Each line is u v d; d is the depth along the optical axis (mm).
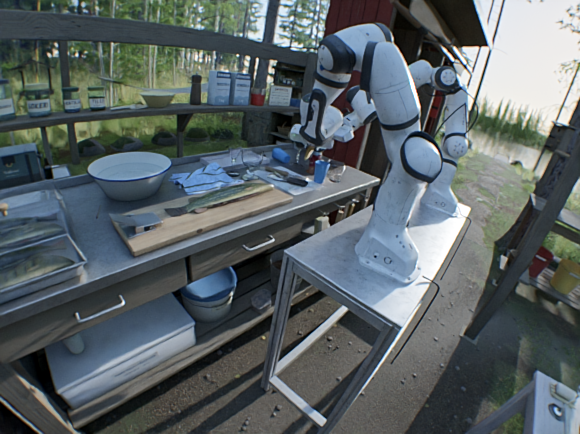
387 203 731
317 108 865
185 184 1033
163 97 958
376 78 584
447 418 1160
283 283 861
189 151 4188
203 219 822
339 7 1446
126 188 832
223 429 1017
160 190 996
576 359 1530
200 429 996
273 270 1484
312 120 919
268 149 1659
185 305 1231
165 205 857
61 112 779
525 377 1391
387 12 1275
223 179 1119
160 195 961
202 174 1087
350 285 712
